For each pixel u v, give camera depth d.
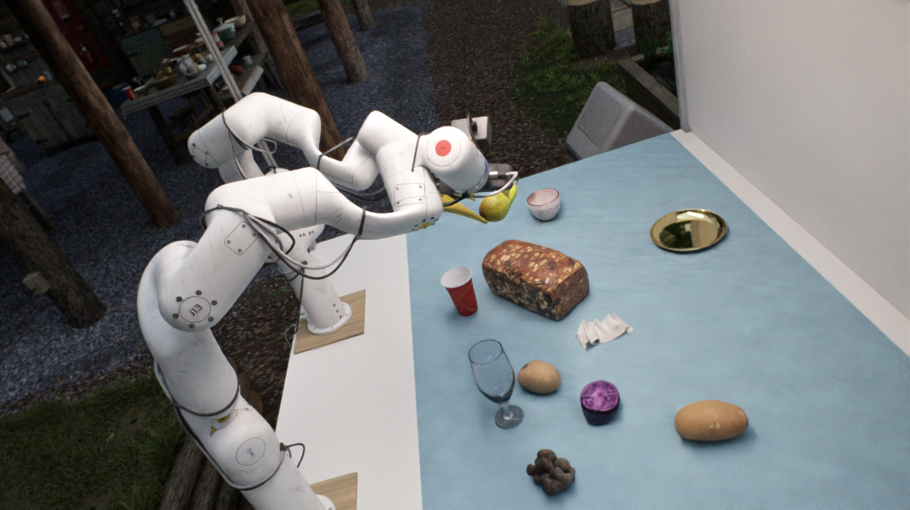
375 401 1.395
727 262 1.422
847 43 1.087
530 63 5.532
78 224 5.689
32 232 3.662
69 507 2.122
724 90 1.637
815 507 0.928
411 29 8.100
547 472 1.063
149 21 9.609
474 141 0.993
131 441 2.324
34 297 4.625
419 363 1.453
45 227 5.786
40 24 4.130
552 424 1.197
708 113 1.788
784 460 1.002
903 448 0.961
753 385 1.134
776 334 1.213
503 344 1.421
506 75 5.528
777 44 1.313
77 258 5.018
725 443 1.057
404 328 1.580
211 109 6.510
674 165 1.829
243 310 3.573
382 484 1.202
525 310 1.495
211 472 2.270
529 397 1.269
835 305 1.228
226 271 0.790
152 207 4.897
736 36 1.481
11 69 7.956
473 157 0.933
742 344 1.217
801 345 1.174
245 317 3.505
